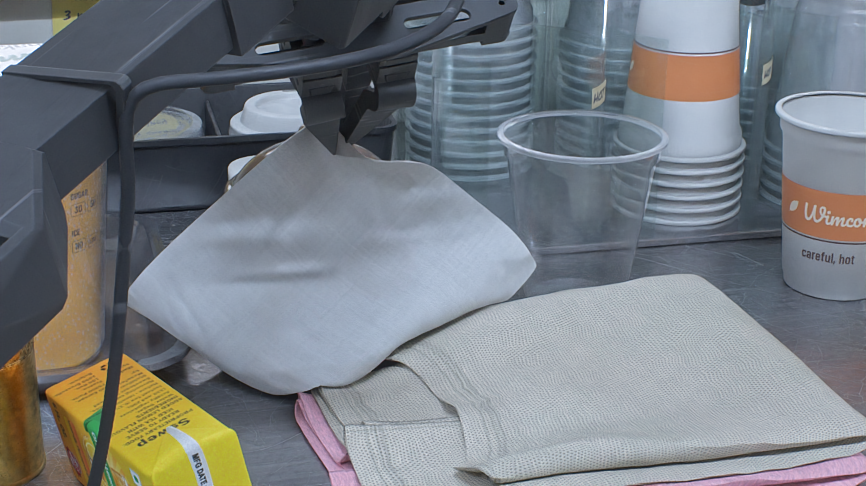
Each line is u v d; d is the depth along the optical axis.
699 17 0.981
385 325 0.791
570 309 0.830
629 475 0.686
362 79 0.767
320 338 0.785
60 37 0.492
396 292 0.803
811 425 0.723
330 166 0.808
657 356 0.792
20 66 0.478
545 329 0.812
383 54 0.466
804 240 0.916
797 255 0.924
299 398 0.782
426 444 0.717
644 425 0.723
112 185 1.024
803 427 0.721
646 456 0.691
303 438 0.753
